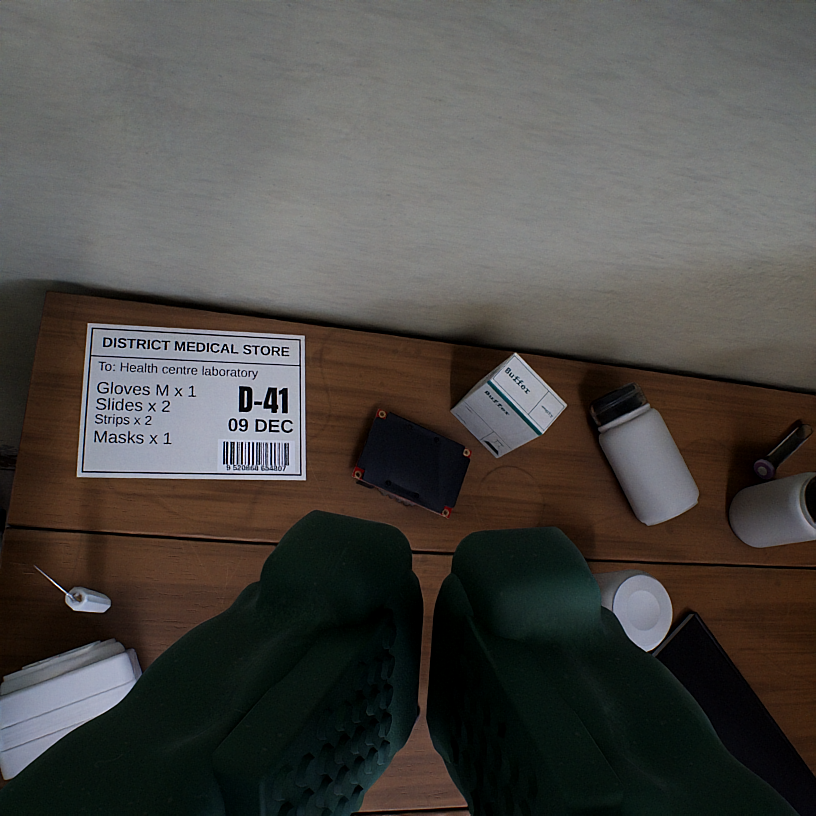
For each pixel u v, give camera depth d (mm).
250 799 60
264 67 303
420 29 282
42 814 55
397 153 360
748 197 386
